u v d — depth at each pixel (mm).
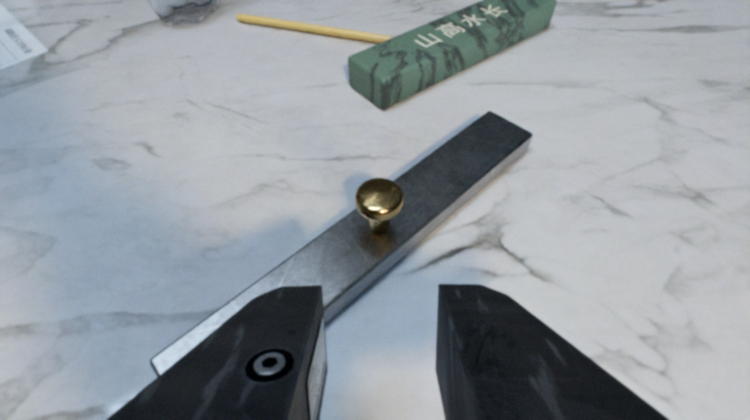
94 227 212
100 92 291
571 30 332
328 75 297
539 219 208
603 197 217
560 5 361
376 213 169
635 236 200
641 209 211
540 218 209
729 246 195
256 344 75
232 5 376
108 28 354
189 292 186
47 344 172
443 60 273
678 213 209
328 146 248
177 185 230
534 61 303
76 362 167
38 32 353
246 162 241
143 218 215
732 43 314
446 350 85
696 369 159
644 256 193
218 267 194
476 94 278
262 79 296
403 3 370
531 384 64
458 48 275
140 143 254
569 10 354
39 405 156
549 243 199
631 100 270
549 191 220
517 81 287
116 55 324
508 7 308
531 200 217
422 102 274
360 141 250
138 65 313
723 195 216
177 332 174
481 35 283
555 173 229
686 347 165
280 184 228
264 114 270
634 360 162
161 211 218
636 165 231
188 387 65
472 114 264
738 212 208
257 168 237
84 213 218
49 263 198
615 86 281
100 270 195
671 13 347
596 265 190
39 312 181
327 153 244
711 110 262
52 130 265
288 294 92
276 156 243
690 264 189
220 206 219
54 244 205
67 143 256
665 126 253
